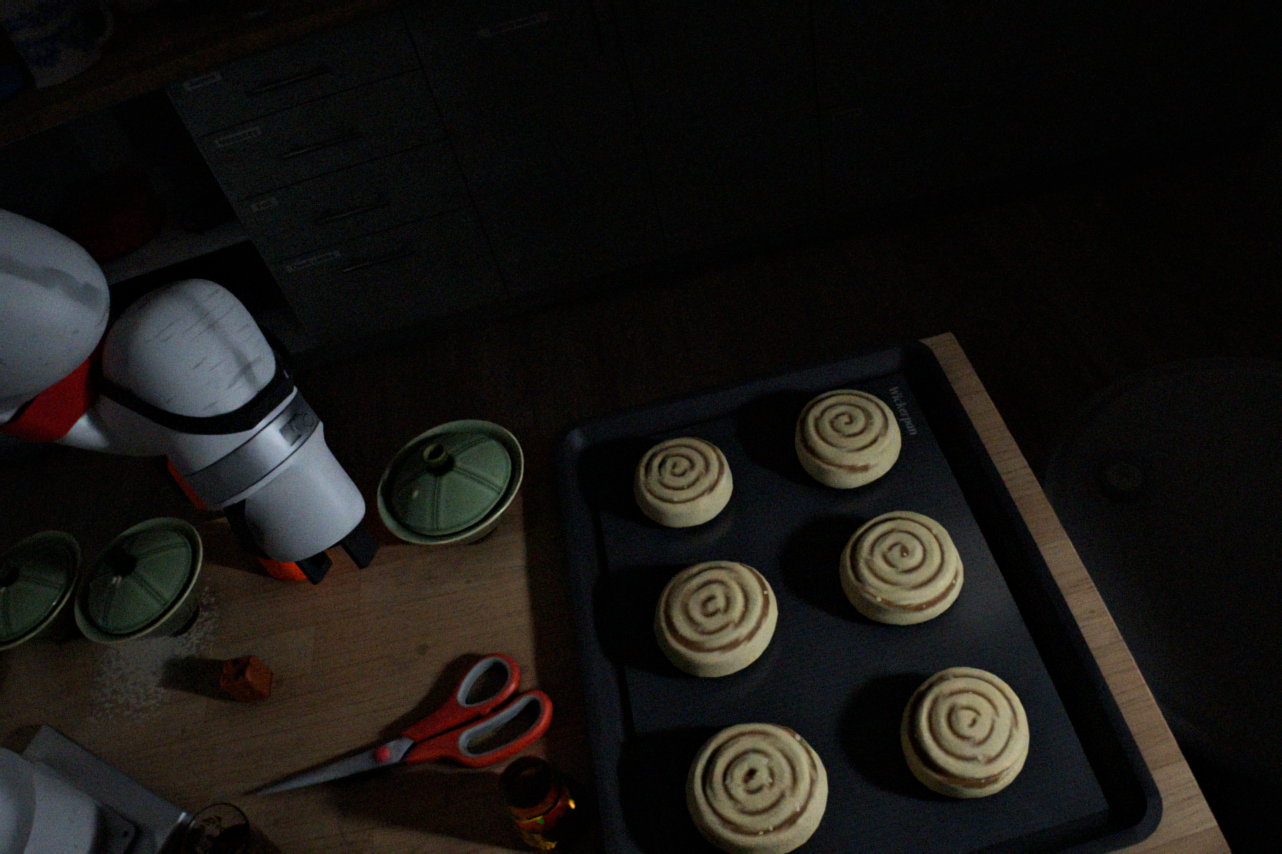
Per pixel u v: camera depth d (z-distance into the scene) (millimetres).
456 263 2073
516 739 561
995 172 2145
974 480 637
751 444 696
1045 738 507
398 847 537
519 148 1888
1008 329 1962
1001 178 2161
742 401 727
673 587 587
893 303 2079
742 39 1792
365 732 594
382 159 1844
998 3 1813
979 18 1834
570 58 1760
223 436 429
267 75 1659
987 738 486
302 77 1636
